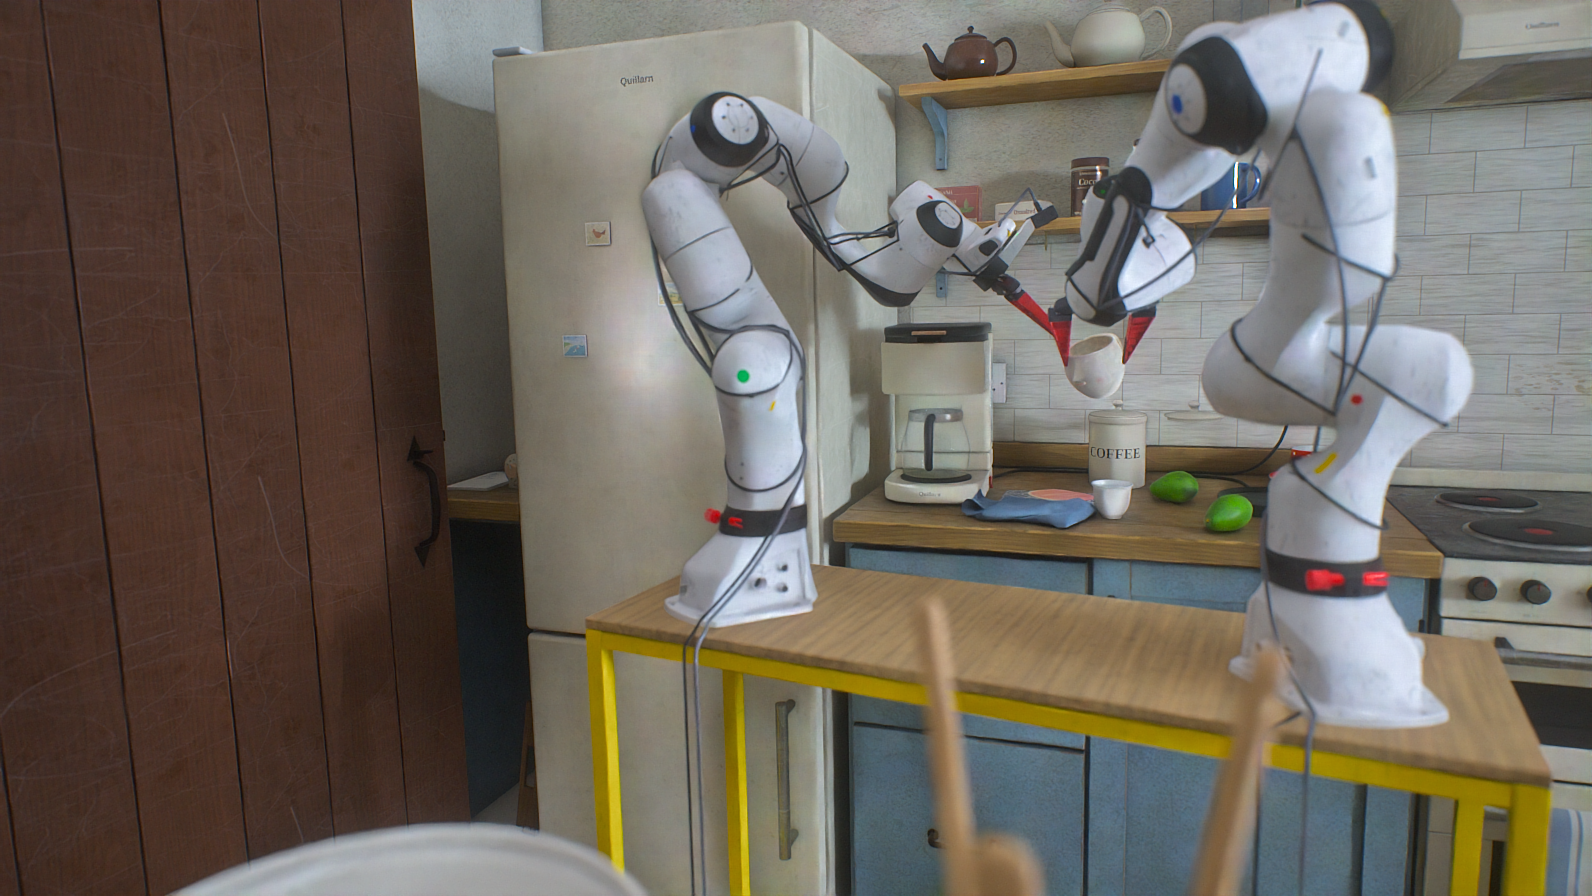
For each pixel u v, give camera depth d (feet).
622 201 5.908
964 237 5.421
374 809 5.998
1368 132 3.020
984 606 4.578
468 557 7.524
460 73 7.412
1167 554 5.256
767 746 6.071
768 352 4.278
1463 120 6.255
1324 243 3.180
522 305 6.240
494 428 7.892
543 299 6.182
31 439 4.343
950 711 1.424
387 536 5.993
